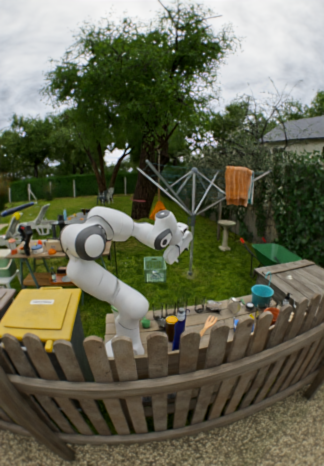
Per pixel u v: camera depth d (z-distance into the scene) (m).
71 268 0.619
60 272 2.721
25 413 0.498
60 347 0.548
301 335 0.806
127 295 0.770
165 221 0.916
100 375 0.612
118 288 0.814
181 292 3.003
